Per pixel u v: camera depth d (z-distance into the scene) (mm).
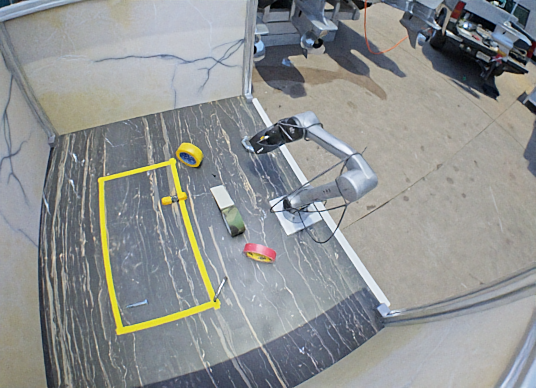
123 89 949
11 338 204
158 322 487
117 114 1004
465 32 4037
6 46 493
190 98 1188
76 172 766
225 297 602
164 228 724
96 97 890
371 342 516
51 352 278
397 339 435
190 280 616
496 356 161
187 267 645
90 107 897
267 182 965
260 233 794
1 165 431
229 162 1002
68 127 876
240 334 523
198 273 640
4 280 279
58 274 464
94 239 607
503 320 222
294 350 510
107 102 937
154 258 635
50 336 310
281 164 1048
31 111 681
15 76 570
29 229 482
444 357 241
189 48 1012
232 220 720
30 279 381
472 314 314
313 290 668
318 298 649
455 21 4160
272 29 3635
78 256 541
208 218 795
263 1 2864
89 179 766
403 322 504
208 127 1127
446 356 240
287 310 606
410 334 419
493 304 279
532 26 7922
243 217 828
